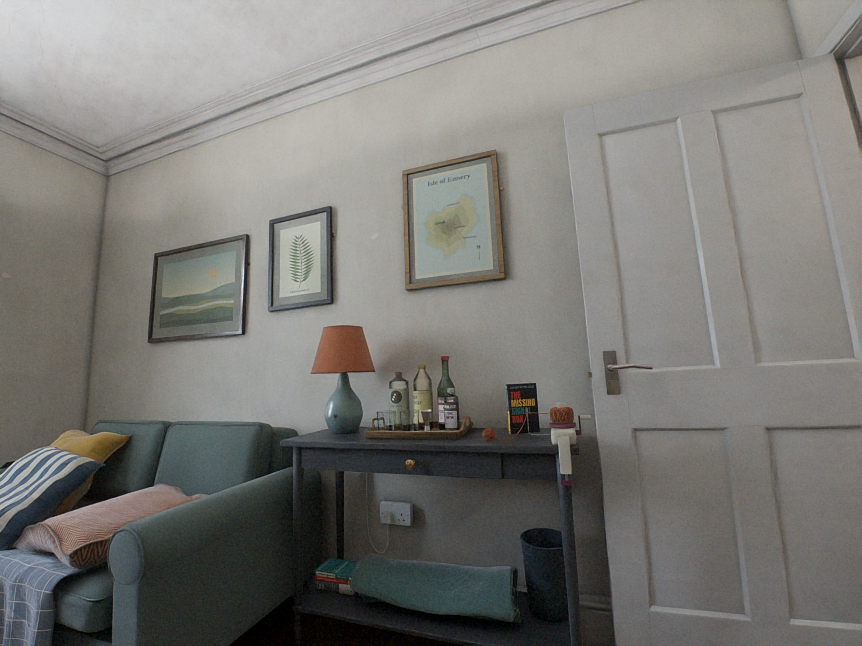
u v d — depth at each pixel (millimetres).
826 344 1081
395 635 1426
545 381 1478
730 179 1223
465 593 1198
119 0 1517
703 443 1152
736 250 1186
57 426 2263
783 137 1182
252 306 2033
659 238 1266
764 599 1048
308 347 1875
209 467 1618
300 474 1382
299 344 1896
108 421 2003
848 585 993
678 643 1101
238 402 1984
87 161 2525
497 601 1139
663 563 1144
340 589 1387
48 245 2296
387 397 1697
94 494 1833
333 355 1467
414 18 1689
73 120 2203
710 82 1270
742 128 1224
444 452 1205
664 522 1158
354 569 1347
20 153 2187
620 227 1314
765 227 1169
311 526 1603
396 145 1850
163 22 1633
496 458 1148
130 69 1871
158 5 1554
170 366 2193
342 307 1837
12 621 1041
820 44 1213
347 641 1400
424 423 1324
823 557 1020
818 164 1143
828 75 1156
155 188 2454
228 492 1290
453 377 1605
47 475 1427
